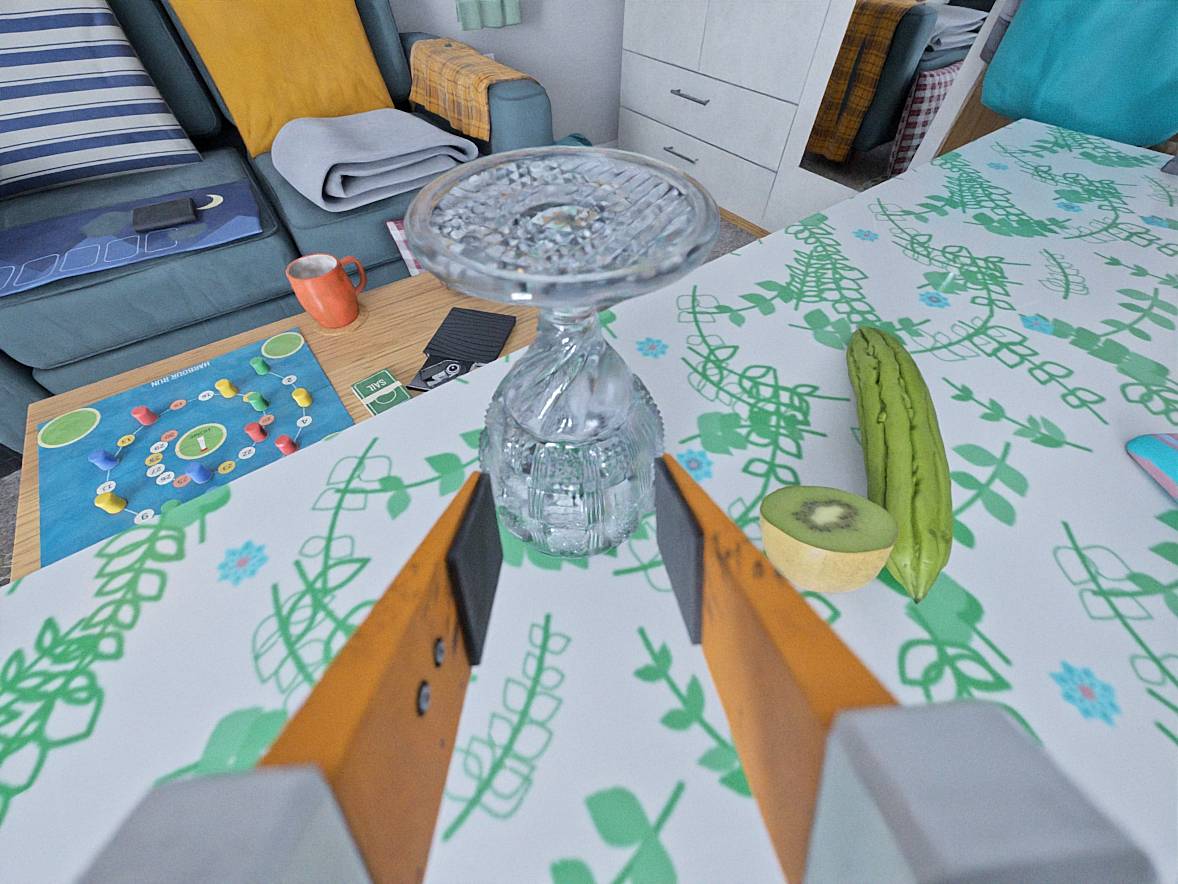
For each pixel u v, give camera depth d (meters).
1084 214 0.434
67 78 0.933
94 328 0.860
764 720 0.050
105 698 0.178
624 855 0.150
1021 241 0.402
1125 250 0.393
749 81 1.496
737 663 0.058
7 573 0.928
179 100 1.120
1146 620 0.197
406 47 1.347
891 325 0.327
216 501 0.235
